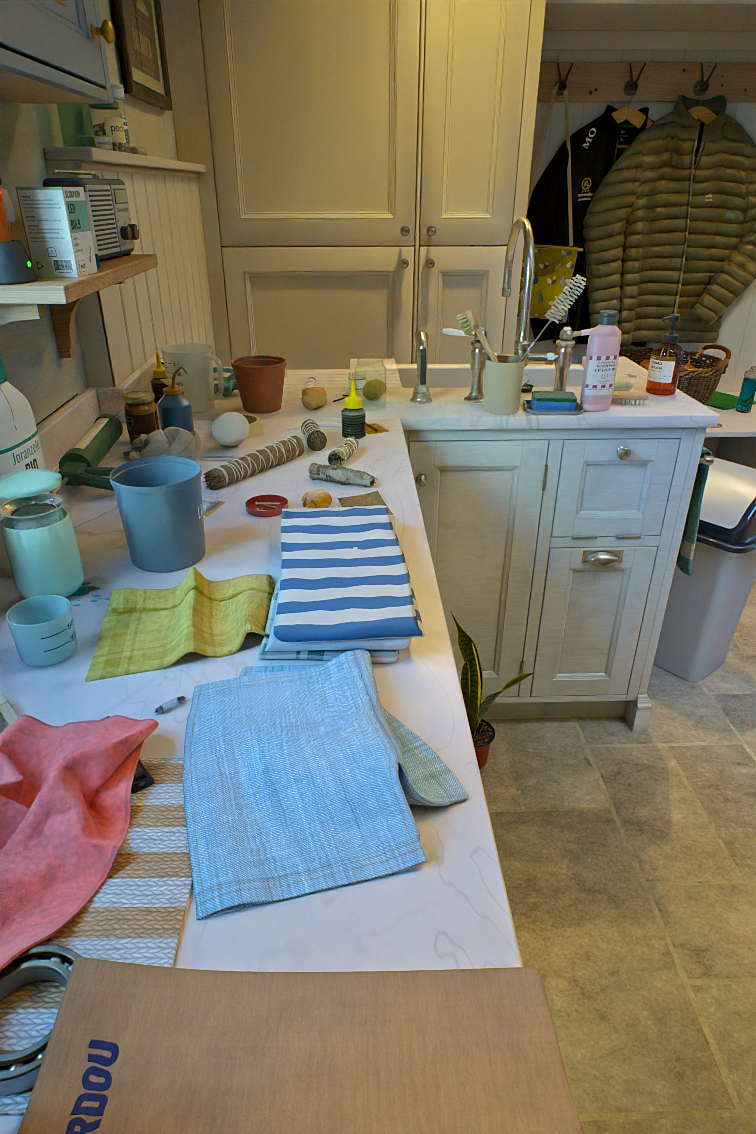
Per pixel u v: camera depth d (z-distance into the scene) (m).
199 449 1.341
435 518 1.716
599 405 1.610
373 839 0.545
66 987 0.426
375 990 0.448
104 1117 0.380
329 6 2.191
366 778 0.570
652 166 2.897
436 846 0.551
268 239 2.484
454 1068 0.408
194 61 2.237
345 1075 0.405
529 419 1.586
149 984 0.439
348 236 2.486
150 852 0.543
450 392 1.772
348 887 0.519
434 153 2.374
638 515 1.725
